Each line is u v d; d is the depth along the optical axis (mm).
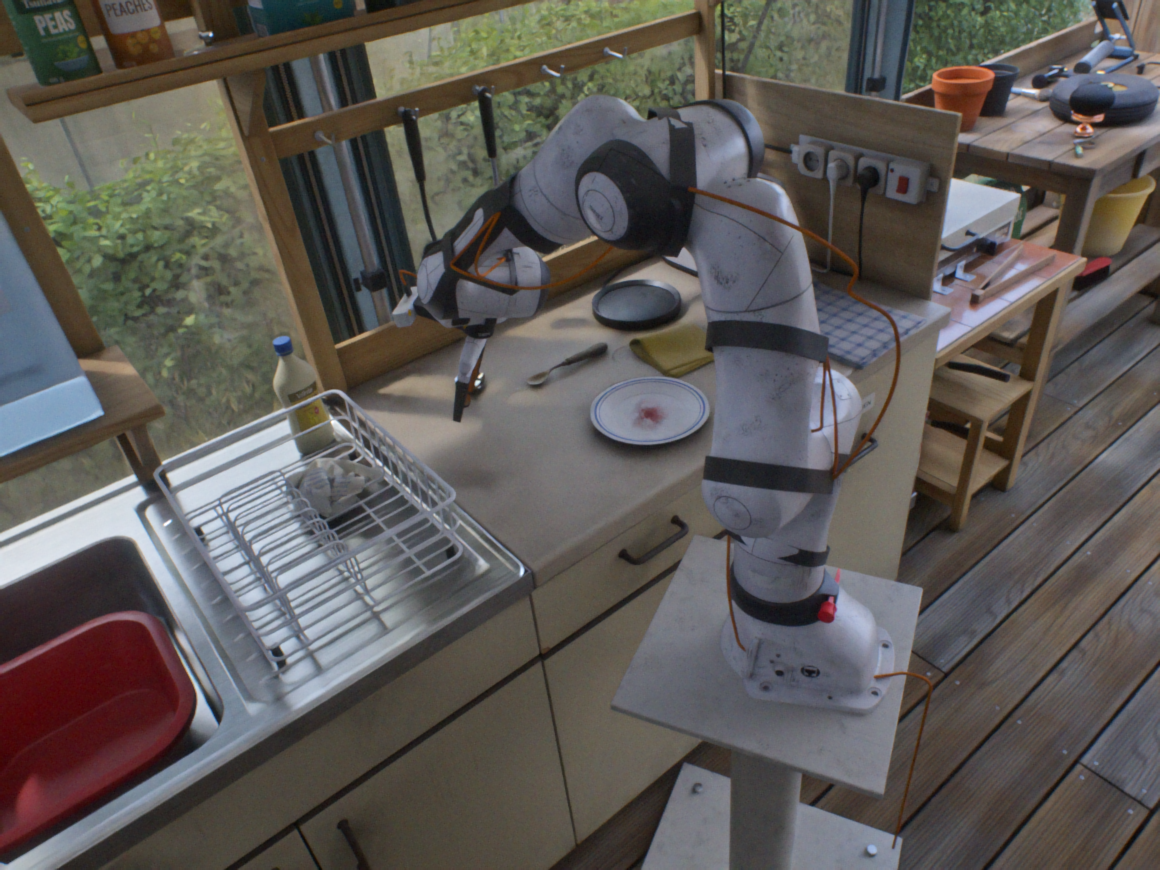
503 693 1265
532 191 968
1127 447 2529
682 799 1762
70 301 1212
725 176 827
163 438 3998
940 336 1793
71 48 1011
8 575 1258
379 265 1616
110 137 5540
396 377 1612
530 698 1314
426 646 1093
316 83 1370
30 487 3511
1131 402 2701
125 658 1238
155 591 1342
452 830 1332
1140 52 2804
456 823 1331
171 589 1200
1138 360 2885
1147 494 2364
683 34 1729
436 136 3841
